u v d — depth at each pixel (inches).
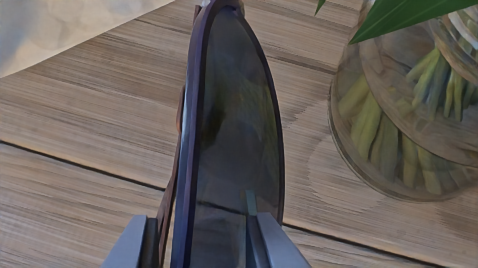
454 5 2.18
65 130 13.81
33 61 14.05
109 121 13.86
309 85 14.09
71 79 14.05
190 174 4.73
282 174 7.02
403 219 13.51
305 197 13.58
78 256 13.25
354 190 13.63
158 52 14.20
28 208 13.44
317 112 13.97
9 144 14.06
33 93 13.97
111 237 13.35
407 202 13.59
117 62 14.14
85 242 13.32
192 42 5.24
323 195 13.60
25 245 13.28
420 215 13.54
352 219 13.50
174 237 4.70
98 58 14.15
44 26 14.23
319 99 14.03
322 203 13.56
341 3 14.51
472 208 13.58
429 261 13.40
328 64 14.20
